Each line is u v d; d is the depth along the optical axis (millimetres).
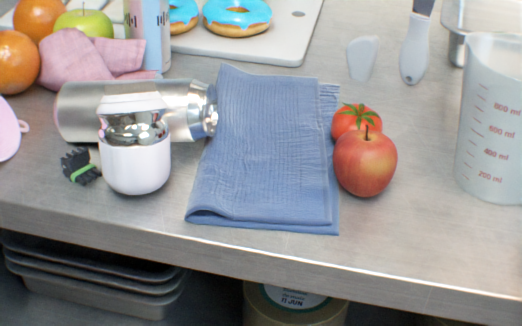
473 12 1039
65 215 690
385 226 690
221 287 1059
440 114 867
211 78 919
